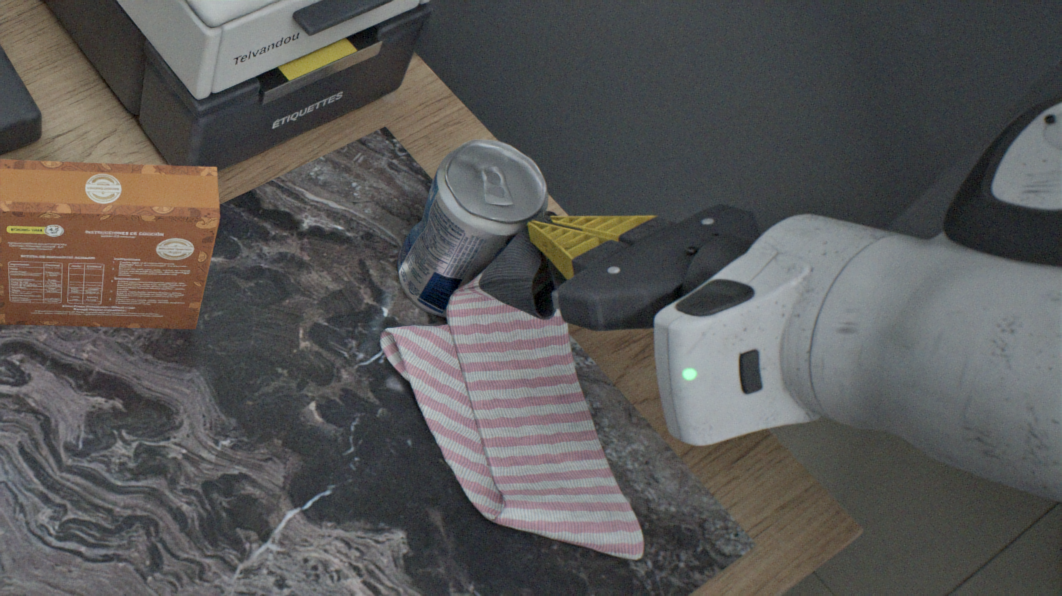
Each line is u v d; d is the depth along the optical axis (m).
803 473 0.781
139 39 0.823
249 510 0.732
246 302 0.814
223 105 0.796
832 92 0.754
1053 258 0.464
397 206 0.870
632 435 0.783
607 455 0.773
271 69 0.817
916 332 0.482
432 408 0.777
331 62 0.825
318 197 0.869
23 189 0.692
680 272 0.608
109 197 0.694
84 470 0.737
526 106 1.005
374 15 0.824
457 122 0.923
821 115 0.768
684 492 0.763
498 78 1.021
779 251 0.546
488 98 1.043
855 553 1.546
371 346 0.803
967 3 0.661
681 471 0.771
